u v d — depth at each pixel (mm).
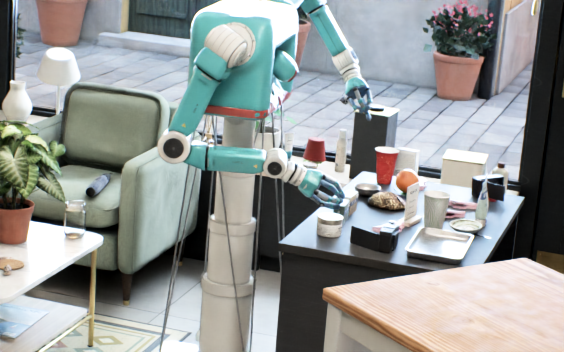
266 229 5864
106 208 5271
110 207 5284
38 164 4782
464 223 3968
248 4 4033
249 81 3827
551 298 3119
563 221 5767
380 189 4322
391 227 3698
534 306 3057
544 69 5631
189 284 5685
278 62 3969
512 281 3215
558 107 5664
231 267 4024
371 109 5684
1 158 4540
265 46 3801
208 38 3712
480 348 2782
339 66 4547
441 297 3065
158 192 5364
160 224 5455
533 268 3325
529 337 2865
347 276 3671
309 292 3717
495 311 3004
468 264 3648
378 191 4217
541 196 5772
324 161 6017
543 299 3108
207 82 3729
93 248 4745
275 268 5927
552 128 5691
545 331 2908
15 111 6173
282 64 3970
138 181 5199
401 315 2932
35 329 4678
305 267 3703
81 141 5662
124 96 5630
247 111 3851
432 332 2848
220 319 4167
